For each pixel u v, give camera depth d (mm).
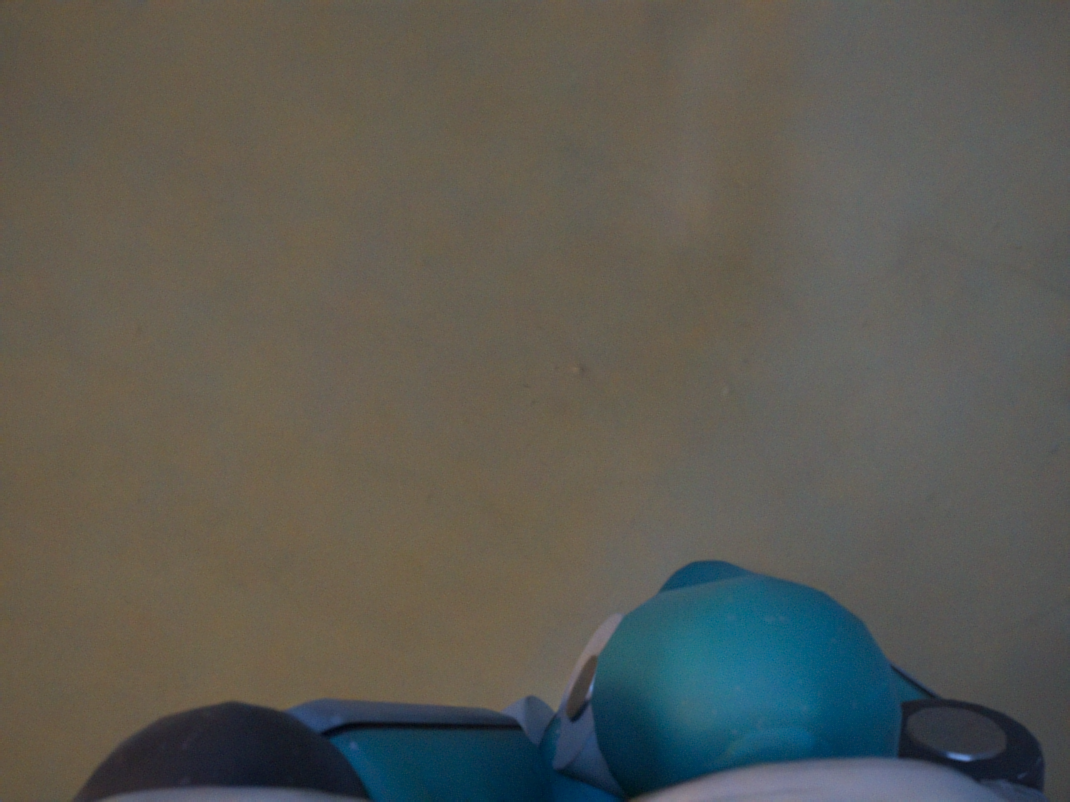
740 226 198
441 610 249
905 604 270
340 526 229
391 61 171
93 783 59
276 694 260
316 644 251
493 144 182
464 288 198
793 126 187
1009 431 238
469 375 210
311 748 62
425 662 260
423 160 182
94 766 267
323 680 259
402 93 175
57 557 225
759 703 70
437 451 220
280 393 207
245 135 175
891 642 278
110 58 165
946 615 275
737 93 182
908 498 247
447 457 222
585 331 207
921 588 267
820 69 181
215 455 214
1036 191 202
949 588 268
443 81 174
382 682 262
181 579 233
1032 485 250
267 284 192
